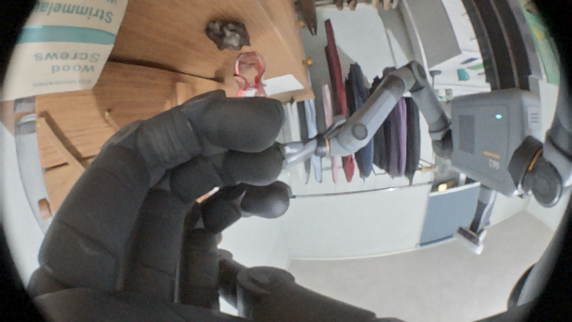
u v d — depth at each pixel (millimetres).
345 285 1188
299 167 899
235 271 57
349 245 1500
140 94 117
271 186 63
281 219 1582
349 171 865
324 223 1515
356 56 1155
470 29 406
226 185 63
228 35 102
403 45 1019
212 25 97
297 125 910
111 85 86
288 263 1583
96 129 76
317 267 1493
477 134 247
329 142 411
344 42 1151
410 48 1006
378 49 1091
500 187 168
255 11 105
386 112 363
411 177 826
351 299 1021
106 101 83
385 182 1301
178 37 110
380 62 1114
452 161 372
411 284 940
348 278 1260
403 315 697
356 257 1486
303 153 397
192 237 53
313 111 835
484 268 602
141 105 119
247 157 51
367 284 1127
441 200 1159
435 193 1162
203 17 96
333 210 1467
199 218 59
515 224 661
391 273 1151
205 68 199
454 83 942
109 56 83
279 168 54
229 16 104
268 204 59
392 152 909
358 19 1067
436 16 541
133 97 109
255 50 180
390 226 1358
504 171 158
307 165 1166
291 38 320
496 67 195
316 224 1537
